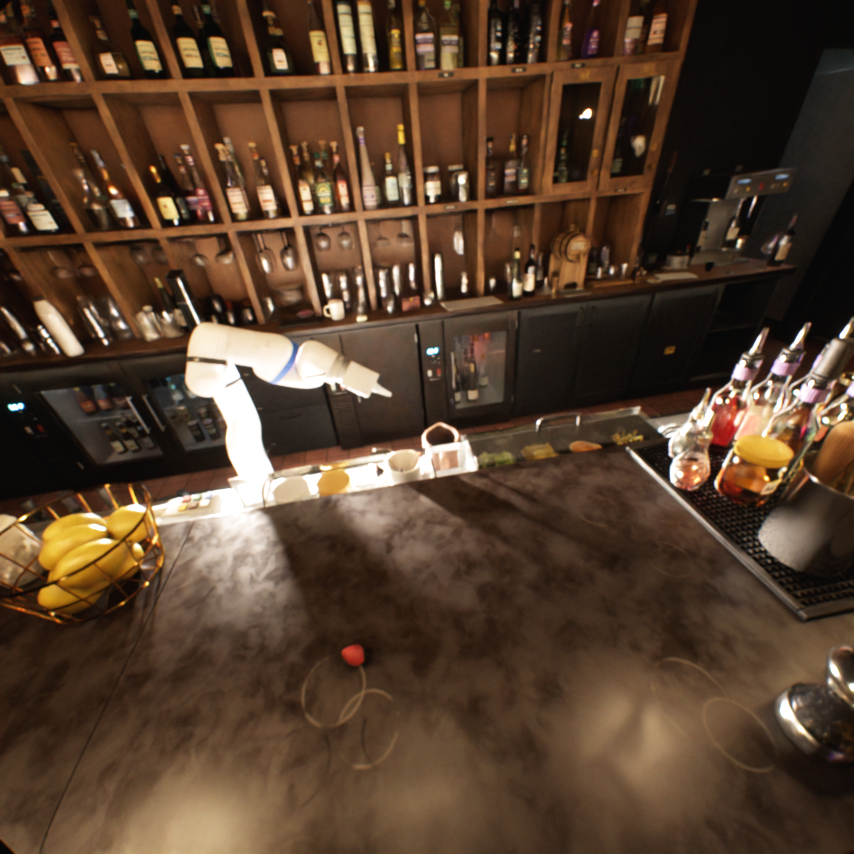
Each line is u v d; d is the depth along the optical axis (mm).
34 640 539
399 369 2366
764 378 3065
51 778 411
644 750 394
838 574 519
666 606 514
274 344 837
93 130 1930
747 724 408
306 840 358
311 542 645
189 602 567
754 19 2205
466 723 420
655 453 761
